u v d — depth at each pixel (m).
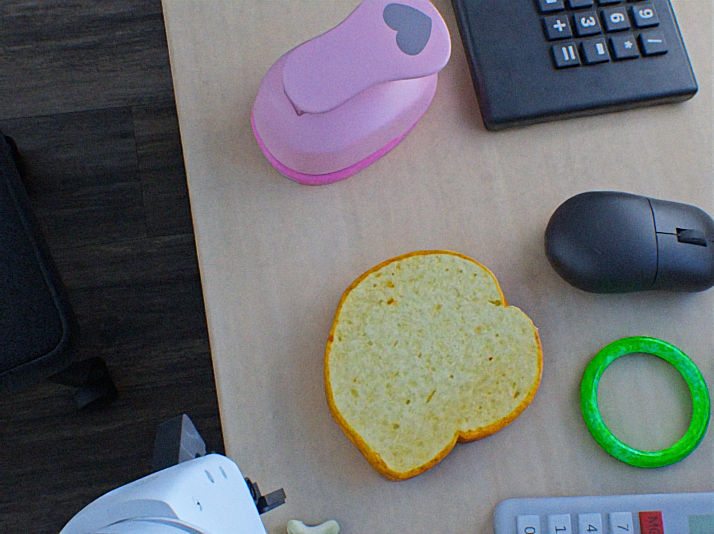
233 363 0.638
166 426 0.460
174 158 1.466
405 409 0.619
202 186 0.669
